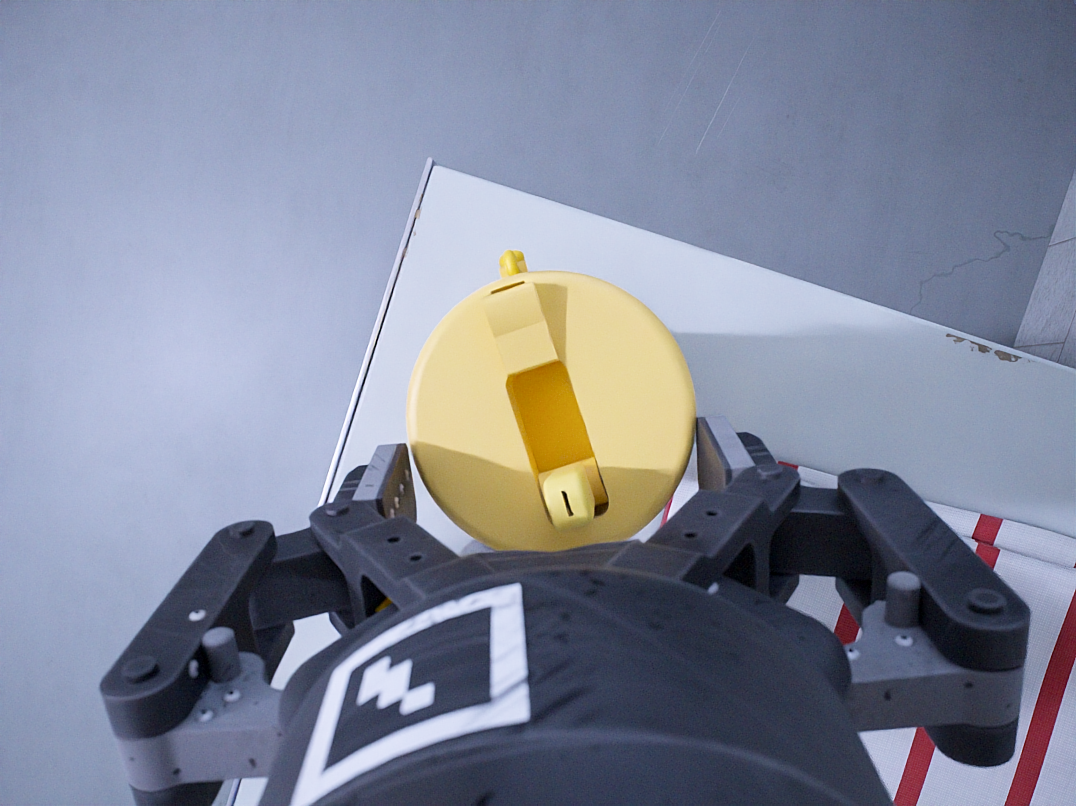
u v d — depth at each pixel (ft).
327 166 4.428
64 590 4.639
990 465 1.372
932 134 4.179
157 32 4.472
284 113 4.435
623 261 1.406
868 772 0.285
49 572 4.642
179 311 4.523
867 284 4.234
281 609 0.586
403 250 1.432
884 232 4.217
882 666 0.427
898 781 1.384
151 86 4.487
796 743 0.261
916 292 4.216
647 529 1.421
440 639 0.296
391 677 0.288
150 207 4.513
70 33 4.511
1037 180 4.148
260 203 4.464
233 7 4.434
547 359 0.720
